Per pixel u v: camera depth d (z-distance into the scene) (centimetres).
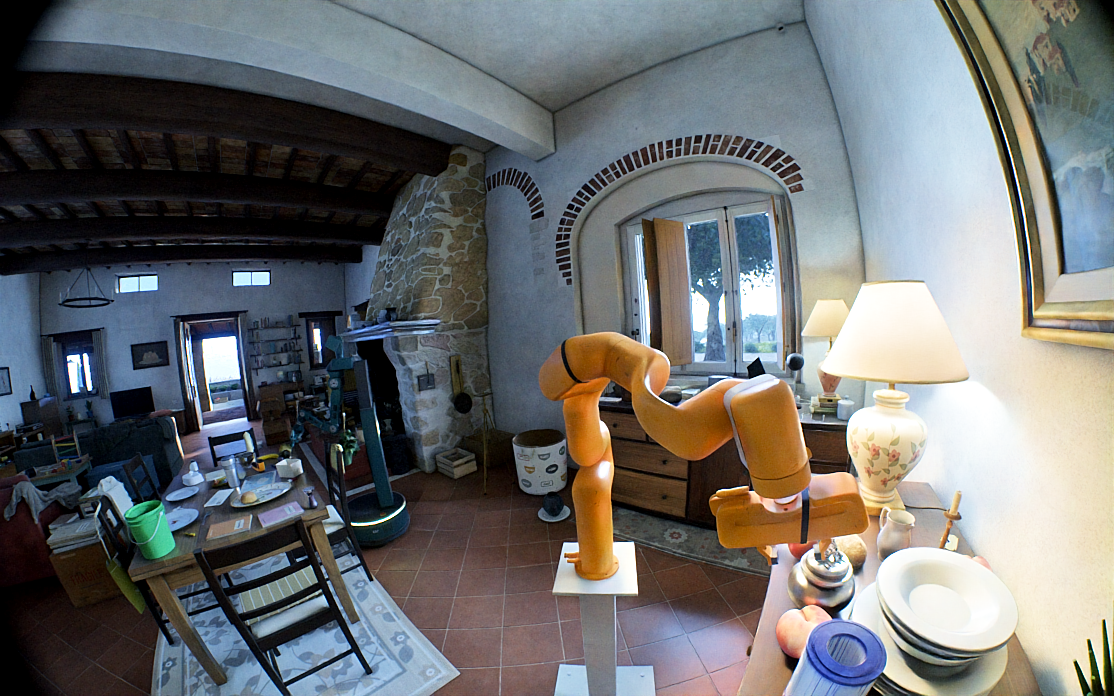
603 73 237.9
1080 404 18.2
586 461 74.7
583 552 78.1
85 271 253.7
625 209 281.2
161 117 105.7
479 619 142.5
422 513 252.3
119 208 190.4
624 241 297.5
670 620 136.1
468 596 159.8
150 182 168.6
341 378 202.9
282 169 287.4
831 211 174.6
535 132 279.0
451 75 198.2
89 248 209.5
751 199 224.0
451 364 359.6
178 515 88.9
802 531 32.7
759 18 155.4
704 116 212.9
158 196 185.0
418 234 347.0
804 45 153.0
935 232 67.6
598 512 75.1
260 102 166.3
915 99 56.3
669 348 256.1
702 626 128.7
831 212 174.7
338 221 494.3
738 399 34.4
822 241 182.2
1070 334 18.6
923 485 69.0
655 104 234.1
